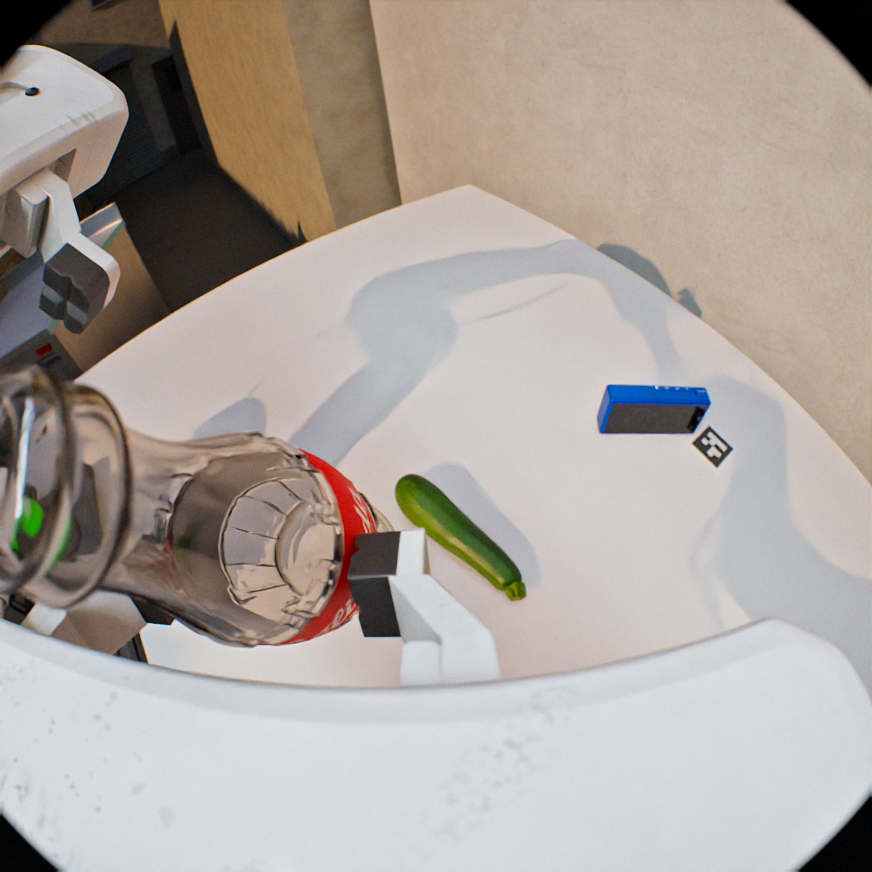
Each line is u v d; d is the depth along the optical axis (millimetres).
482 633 61
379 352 714
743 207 554
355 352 720
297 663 444
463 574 491
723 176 550
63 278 70
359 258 899
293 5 856
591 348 675
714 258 682
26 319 1061
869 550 396
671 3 353
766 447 531
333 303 810
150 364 788
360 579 78
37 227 71
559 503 529
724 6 278
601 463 554
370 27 1058
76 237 73
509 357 678
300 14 899
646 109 591
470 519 530
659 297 742
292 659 447
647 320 705
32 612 61
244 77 1579
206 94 2706
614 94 624
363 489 569
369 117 1373
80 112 69
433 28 853
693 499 505
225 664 444
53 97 60
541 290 772
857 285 412
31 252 76
